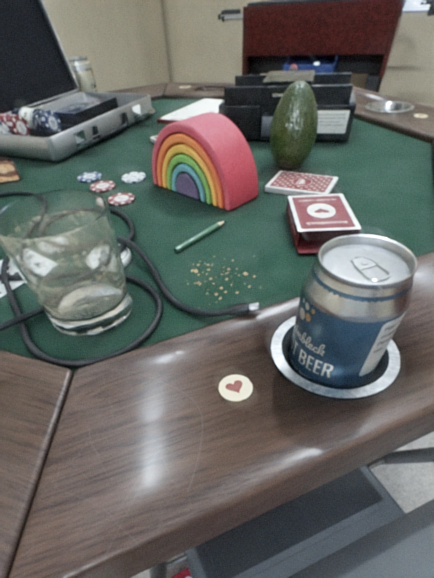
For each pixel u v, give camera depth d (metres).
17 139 0.562
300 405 0.216
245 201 0.429
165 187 0.474
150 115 0.729
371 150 0.535
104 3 1.764
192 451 0.199
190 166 0.422
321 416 0.210
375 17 1.158
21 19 0.648
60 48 0.716
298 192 0.435
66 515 0.178
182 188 0.451
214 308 0.300
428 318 0.262
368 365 0.215
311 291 0.193
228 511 0.187
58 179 0.524
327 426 0.205
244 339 0.258
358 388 0.220
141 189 0.482
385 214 0.396
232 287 0.319
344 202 0.379
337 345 0.200
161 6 2.175
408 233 0.366
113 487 0.187
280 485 0.192
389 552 0.243
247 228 0.391
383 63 1.234
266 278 0.325
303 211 0.370
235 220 0.406
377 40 1.196
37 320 0.302
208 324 0.286
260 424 0.208
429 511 0.284
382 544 0.260
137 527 0.173
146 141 0.627
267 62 1.412
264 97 0.537
